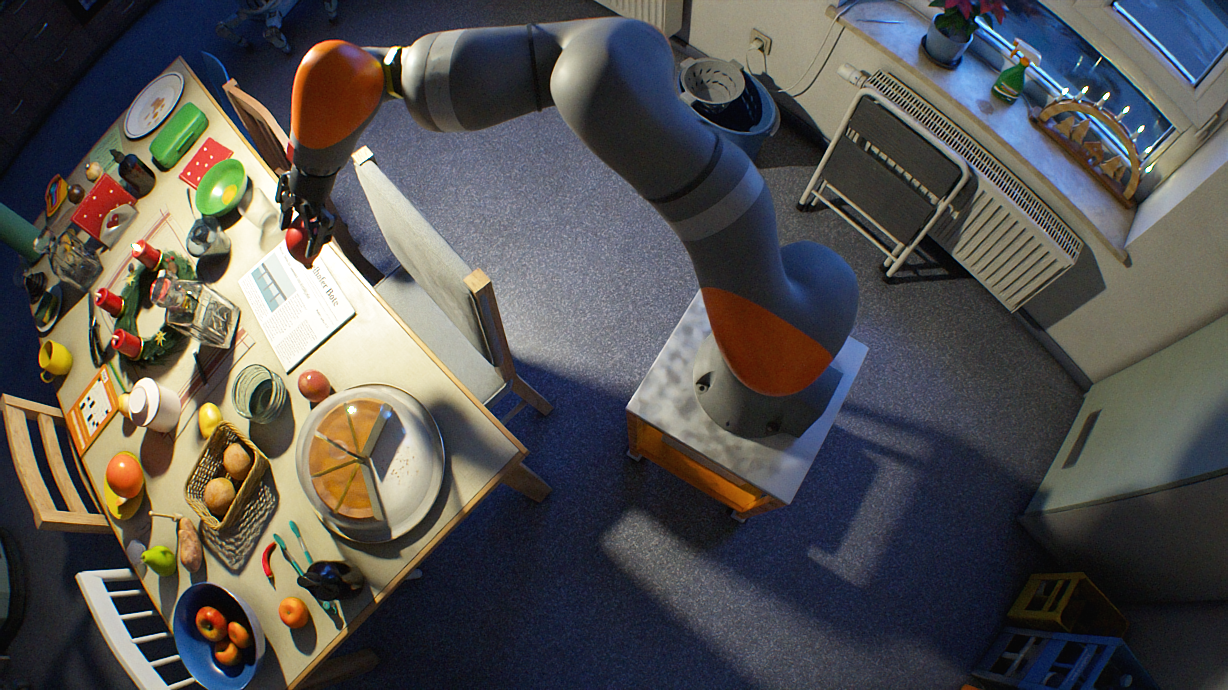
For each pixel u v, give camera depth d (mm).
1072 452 1654
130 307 1224
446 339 1486
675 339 1279
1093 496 1347
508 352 1343
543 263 2070
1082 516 1421
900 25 1583
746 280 786
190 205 1325
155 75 2520
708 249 784
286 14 2297
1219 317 1151
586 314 2014
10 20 1814
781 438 1214
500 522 1833
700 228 764
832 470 1848
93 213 1241
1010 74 1405
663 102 645
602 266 2060
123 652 908
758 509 1423
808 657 1686
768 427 1222
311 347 1212
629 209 2119
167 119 1456
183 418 1180
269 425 1174
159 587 1070
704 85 2049
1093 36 1159
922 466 1839
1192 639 1036
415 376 1196
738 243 766
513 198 2146
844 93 1880
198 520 1116
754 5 1848
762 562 1777
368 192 1177
